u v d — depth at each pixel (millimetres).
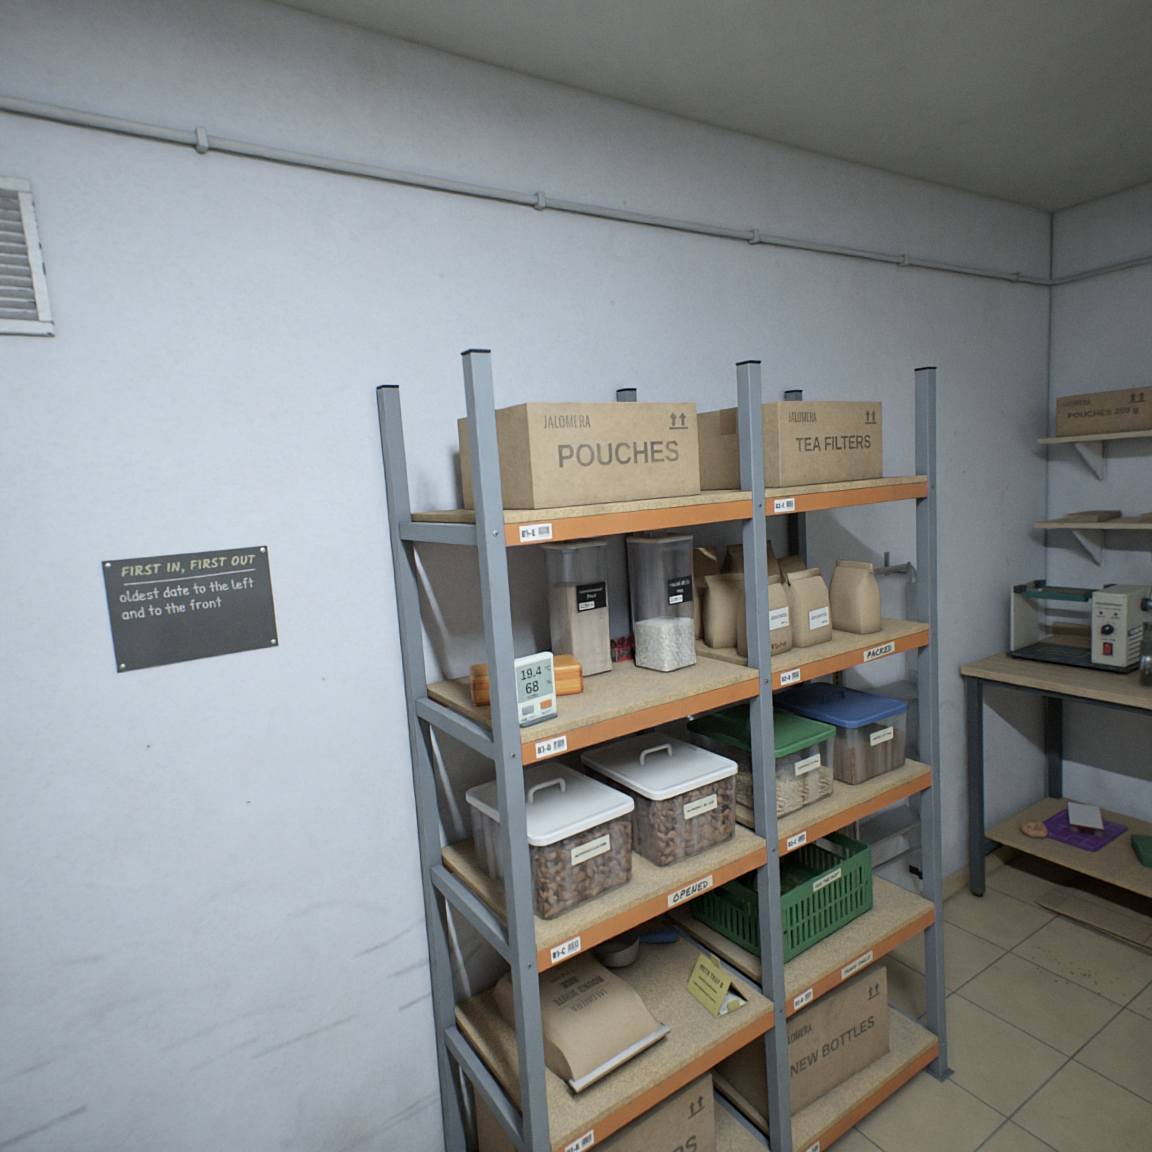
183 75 1363
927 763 2010
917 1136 1933
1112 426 2755
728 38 1644
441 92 1624
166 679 1403
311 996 1591
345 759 1597
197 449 1407
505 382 1749
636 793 1612
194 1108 1482
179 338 1381
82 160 1290
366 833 1633
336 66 1504
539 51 1642
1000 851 3124
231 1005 1505
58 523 1300
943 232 2652
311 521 1527
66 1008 1355
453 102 1640
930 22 1648
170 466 1385
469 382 1215
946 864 2921
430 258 1632
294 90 1464
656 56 1692
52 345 1281
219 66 1393
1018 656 2870
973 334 2797
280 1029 1561
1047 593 2797
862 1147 1910
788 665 1667
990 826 3085
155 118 1343
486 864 1593
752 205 2145
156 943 1425
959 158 2405
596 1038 1523
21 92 1243
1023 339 2989
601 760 1729
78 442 1308
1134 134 2340
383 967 1675
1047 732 3285
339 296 1531
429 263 1631
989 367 2871
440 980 1701
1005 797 3137
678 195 1996
